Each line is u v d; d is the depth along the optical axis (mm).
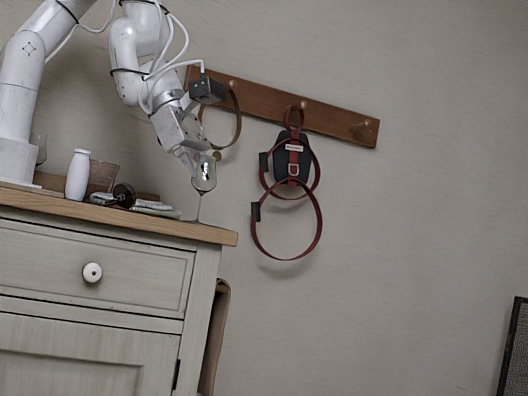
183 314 1402
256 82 1957
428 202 2242
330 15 2054
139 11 1470
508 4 2375
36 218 1268
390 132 2165
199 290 1416
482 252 2357
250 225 1967
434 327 2277
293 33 2002
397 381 2219
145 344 1369
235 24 1922
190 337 1411
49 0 1521
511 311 2434
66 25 1537
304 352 2061
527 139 2434
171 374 1395
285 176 1935
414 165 2211
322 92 2052
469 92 2303
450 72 2264
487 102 2341
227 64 1916
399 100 2176
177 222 1366
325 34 2049
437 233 2264
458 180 2295
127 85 1465
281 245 2013
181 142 1435
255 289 1982
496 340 2408
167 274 1383
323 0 2042
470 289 2340
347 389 2135
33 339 1271
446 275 2289
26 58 1371
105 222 1303
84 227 1308
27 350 1267
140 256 1358
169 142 1443
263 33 1960
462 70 2287
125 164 1803
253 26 1946
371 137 2112
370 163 2136
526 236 2451
